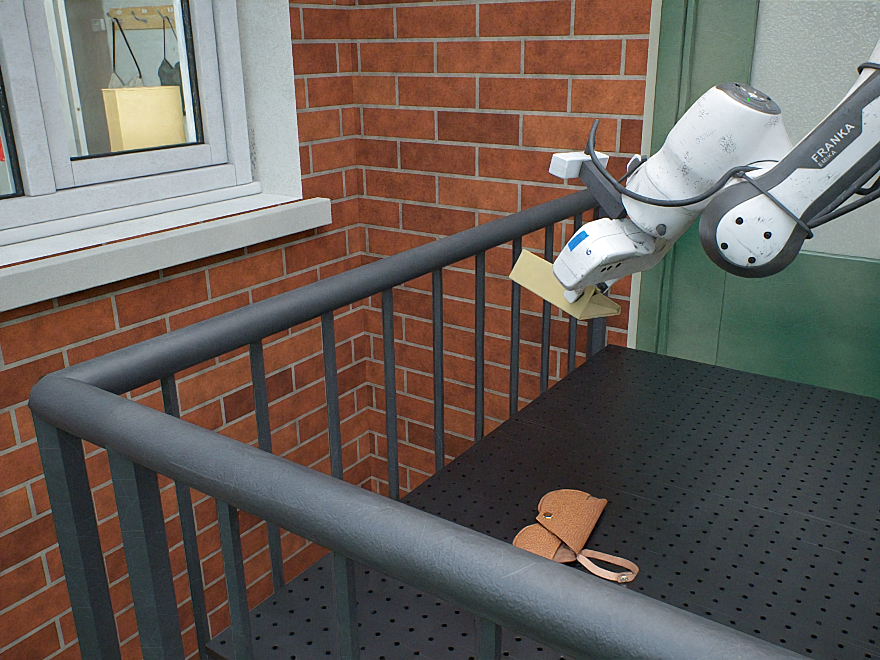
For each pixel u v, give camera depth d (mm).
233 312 862
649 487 1115
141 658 1743
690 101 1596
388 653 818
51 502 727
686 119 865
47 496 1484
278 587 1006
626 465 1174
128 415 628
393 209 1996
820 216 747
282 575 1005
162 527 677
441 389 1236
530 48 1663
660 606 408
